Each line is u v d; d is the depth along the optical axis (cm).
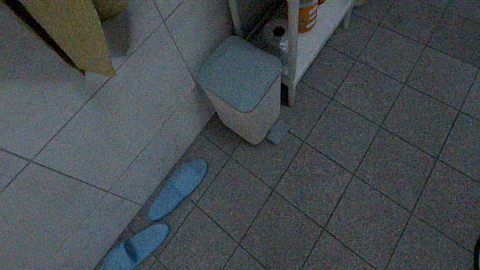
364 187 85.7
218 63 77.3
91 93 56.2
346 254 78.9
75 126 56.8
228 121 91.4
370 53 105.3
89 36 40.3
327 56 107.5
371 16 112.4
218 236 85.7
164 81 72.5
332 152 91.6
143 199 91.2
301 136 95.4
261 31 98.7
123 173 76.8
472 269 73.4
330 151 91.8
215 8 75.5
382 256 77.5
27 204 56.2
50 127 52.4
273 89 78.0
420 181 84.2
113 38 54.5
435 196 81.9
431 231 78.4
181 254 85.0
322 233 82.0
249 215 87.0
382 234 79.7
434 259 75.5
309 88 102.7
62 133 55.1
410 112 93.6
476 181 82.1
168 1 61.2
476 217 78.2
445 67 98.6
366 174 87.2
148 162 83.7
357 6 115.3
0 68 41.4
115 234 87.5
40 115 49.8
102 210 76.6
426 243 77.3
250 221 86.3
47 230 63.8
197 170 93.2
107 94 59.6
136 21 56.9
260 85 72.8
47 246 66.1
